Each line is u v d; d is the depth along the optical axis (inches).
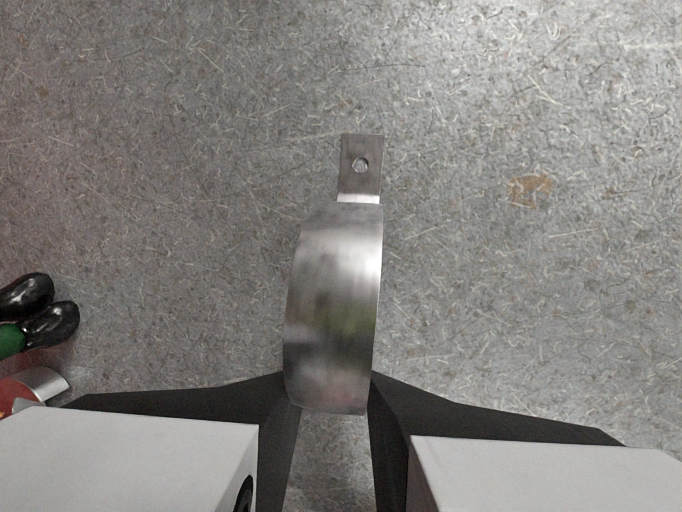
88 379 5.74
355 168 4.21
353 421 4.82
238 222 4.67
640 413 4.01
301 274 1.98
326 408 2.28
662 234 3.69
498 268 4.07
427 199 4.10
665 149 3.54
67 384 5.75
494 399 4.35
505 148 3.84
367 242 2.06
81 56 4.72
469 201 4.01
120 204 5.00
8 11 4.84
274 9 4.09
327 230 2.16
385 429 2.01
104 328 5.47
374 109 4.05
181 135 4.62
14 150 5.23
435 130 3.96
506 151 3.84
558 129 3.70
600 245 3.82
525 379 4.23
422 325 4.38
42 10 4.73
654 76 3.44
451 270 4.18
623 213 3.72
